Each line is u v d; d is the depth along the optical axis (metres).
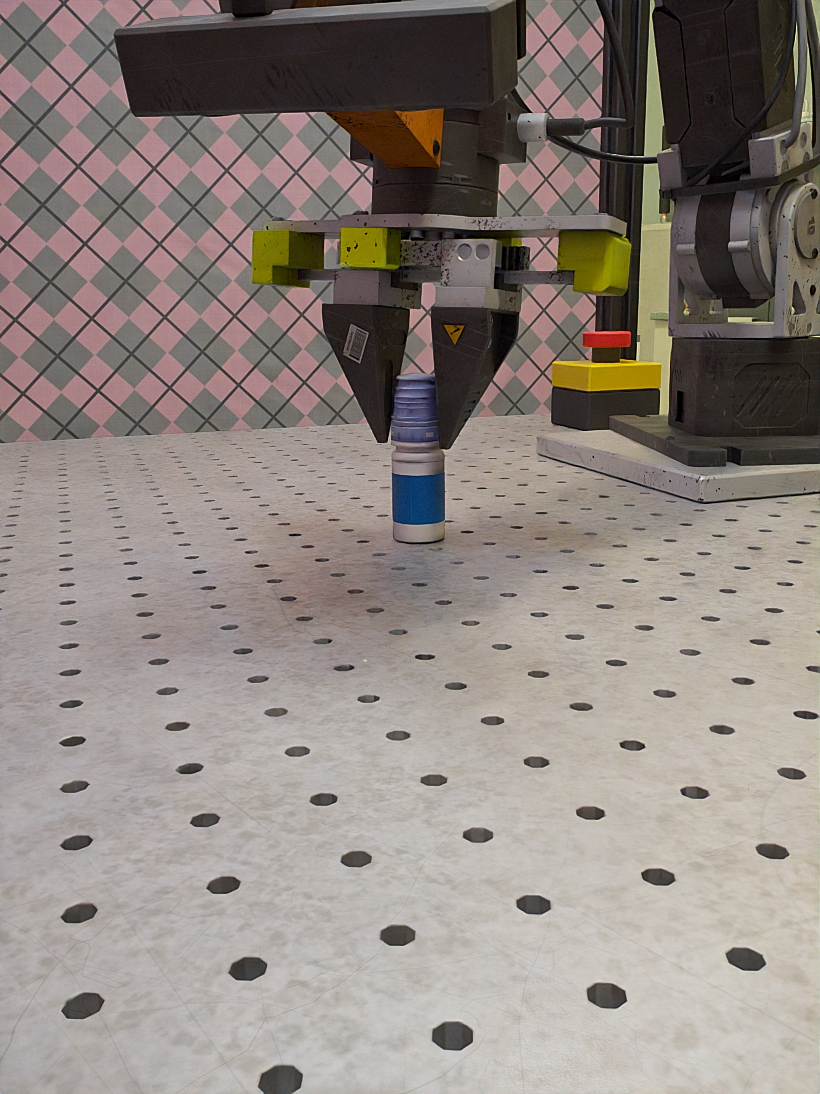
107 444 0.789
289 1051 0.143
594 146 0.916
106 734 0.251
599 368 0.808
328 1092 0.136
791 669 0.287
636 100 0.889
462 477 0.614
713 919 0.172
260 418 0.871
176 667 0.297
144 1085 0.137
